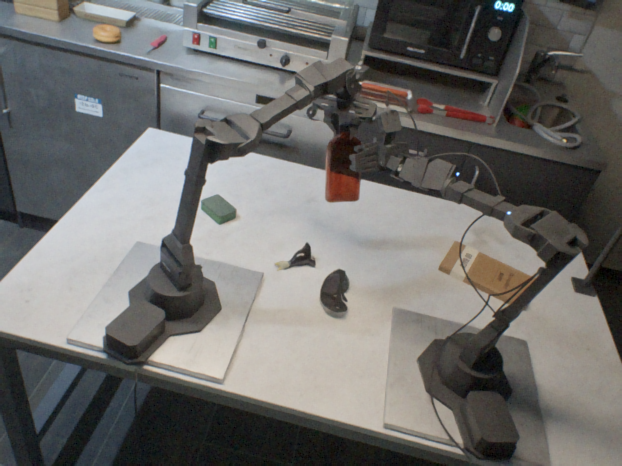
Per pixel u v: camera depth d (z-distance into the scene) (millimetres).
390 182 1971
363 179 1982
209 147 1027
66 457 1689
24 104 2035
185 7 1844
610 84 2314
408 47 1931
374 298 1410
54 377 1898
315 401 1136
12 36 1879
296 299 1360
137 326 1125
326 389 1164
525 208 1001
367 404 1151
